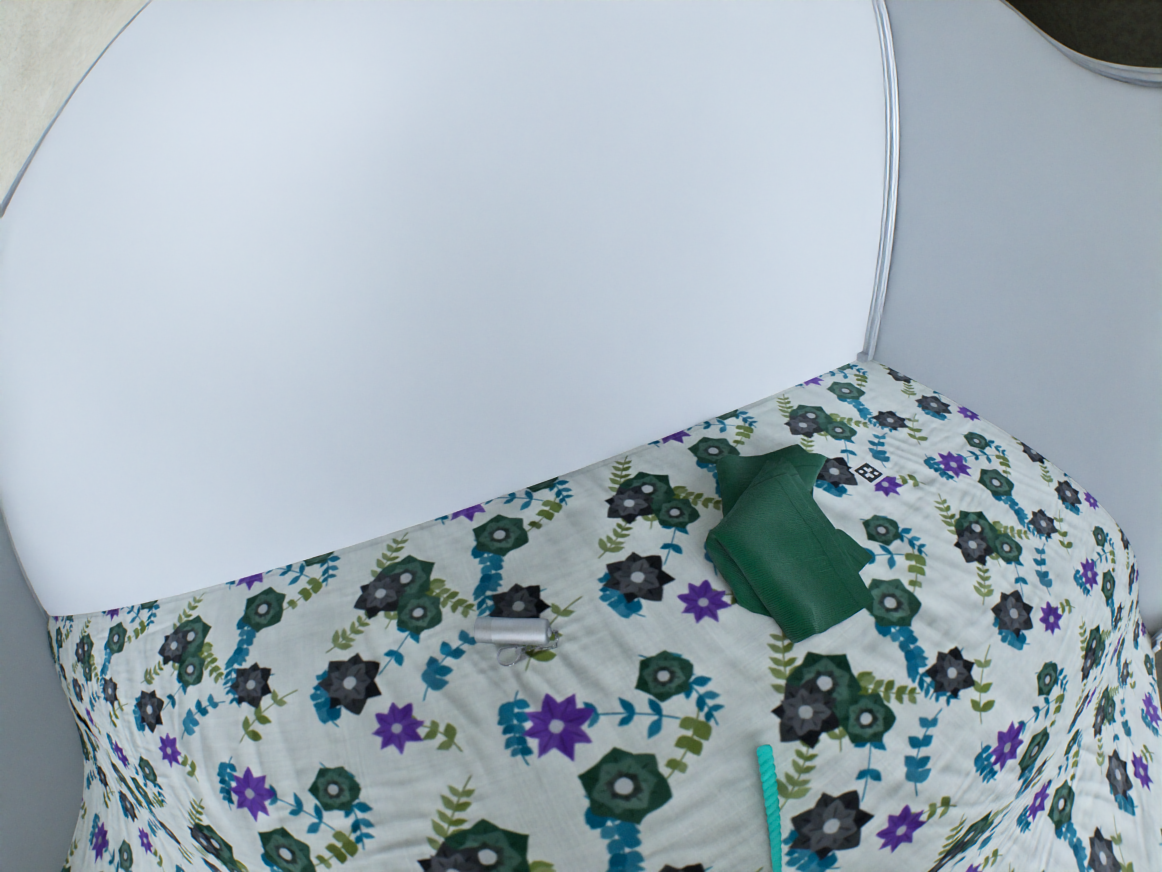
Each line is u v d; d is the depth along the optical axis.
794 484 0.501
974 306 0.557
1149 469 0.165
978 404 0.594
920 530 0.431
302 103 0.290
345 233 0.363
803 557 0.417
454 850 0.216
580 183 0.436
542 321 0.492
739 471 0.548
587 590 0.439
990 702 0.223
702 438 0.644
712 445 0.627
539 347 0.505
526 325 0.486
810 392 0.722
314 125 0.305
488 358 0.484
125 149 0.209
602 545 0.491
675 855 0.207
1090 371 0.352
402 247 0.393
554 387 0.537
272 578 0.463
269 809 0.210
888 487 0.502
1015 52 0.223
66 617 0.291
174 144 0.243
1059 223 0.341
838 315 0.719
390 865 0.193
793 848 0.187
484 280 0.443
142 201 0.249
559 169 0.420
